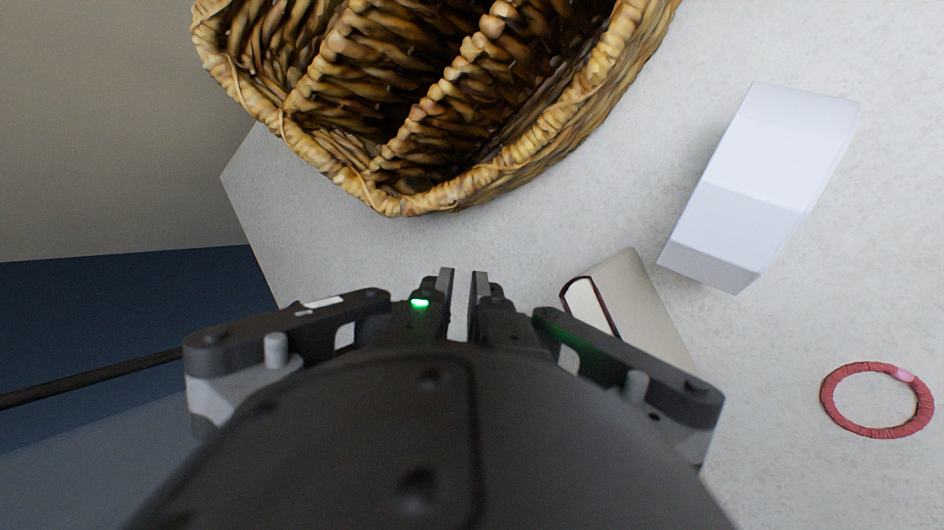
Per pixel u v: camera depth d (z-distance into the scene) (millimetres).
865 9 299
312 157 365
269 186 709
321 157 366
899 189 303
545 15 322
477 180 359
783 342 354
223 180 783
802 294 343
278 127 352
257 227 746
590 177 420
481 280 157
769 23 329
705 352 388
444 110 346
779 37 327
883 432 323
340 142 407
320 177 637
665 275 396
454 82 325
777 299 352
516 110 428
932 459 315
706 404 84
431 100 334
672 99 372
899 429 318
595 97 320
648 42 341
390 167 378
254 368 89
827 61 314
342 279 644
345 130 417
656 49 365
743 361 372
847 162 316
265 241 739
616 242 416
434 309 105
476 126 415
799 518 367
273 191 705
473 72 323
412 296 127
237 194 765
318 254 666
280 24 358
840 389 339
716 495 401
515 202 469
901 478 326
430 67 404
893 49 295
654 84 378
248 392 81
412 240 557
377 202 382
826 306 336
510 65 360
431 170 446
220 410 80
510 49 331
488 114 403
